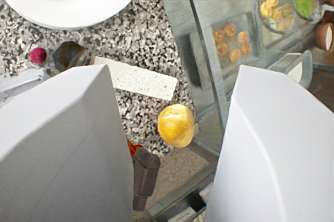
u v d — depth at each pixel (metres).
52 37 0.295
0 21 0.249
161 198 1.852
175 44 0.405
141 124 0.413
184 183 1.947
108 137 0.066
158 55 0.393
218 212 0.056
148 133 0.426
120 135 0.082
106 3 0.273
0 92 0.258
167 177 1.814
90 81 0.054
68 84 0.053
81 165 0.050
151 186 0.283
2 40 0.258
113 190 0.068
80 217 0.053
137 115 0.403
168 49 0.400
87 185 0.054
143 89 0.361
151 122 0.423
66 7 0.250
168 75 0.415
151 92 0.372
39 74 0.292
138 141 0.419
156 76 0.370
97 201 0.060
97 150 0.056
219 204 0.055
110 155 0.066
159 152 0.453
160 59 0.397
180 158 1.829
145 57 0.381
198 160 1.954
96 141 0.055
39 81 0.284
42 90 0.051
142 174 0.277
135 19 0.353
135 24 0.355
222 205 0.051
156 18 0.371
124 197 0.080
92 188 0.056
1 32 0.254
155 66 0.396
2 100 0.260
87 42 0.324
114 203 0.071
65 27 0.254
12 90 0.277
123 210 0.079
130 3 0.340
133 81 0.350
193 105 0.467
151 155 0.292
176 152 1.787
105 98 0.065
